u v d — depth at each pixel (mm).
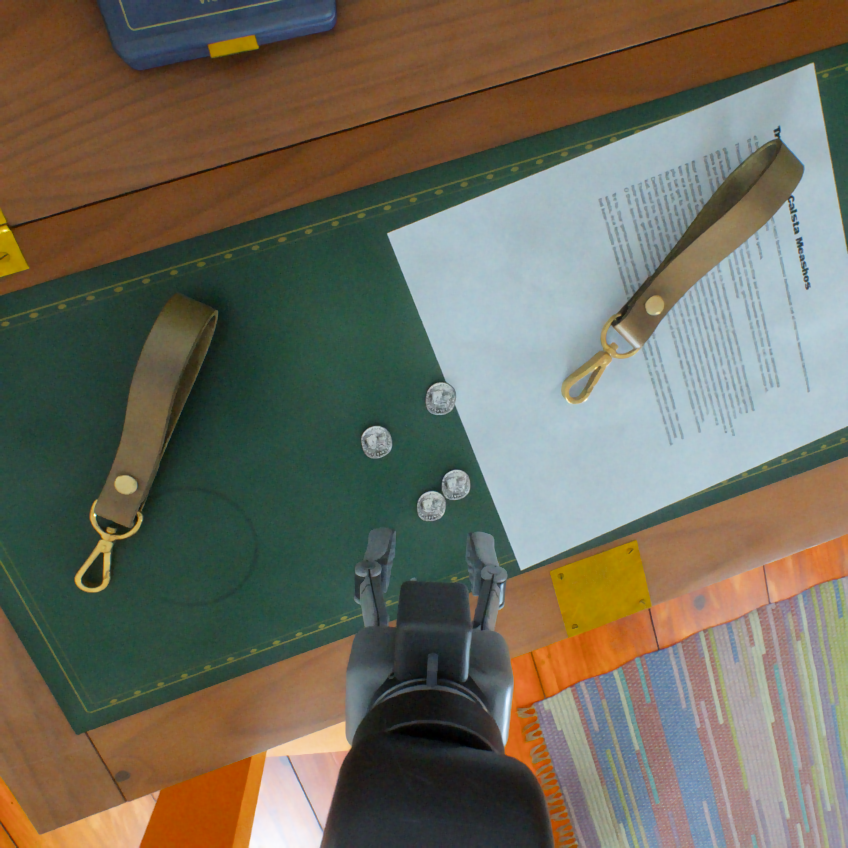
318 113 286
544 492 352
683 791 1435
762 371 356
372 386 321
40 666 328
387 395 323
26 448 300
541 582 368
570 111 304
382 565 263
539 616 373
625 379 343
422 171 299
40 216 277
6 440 298
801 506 385
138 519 309
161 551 324
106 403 301
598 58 300
